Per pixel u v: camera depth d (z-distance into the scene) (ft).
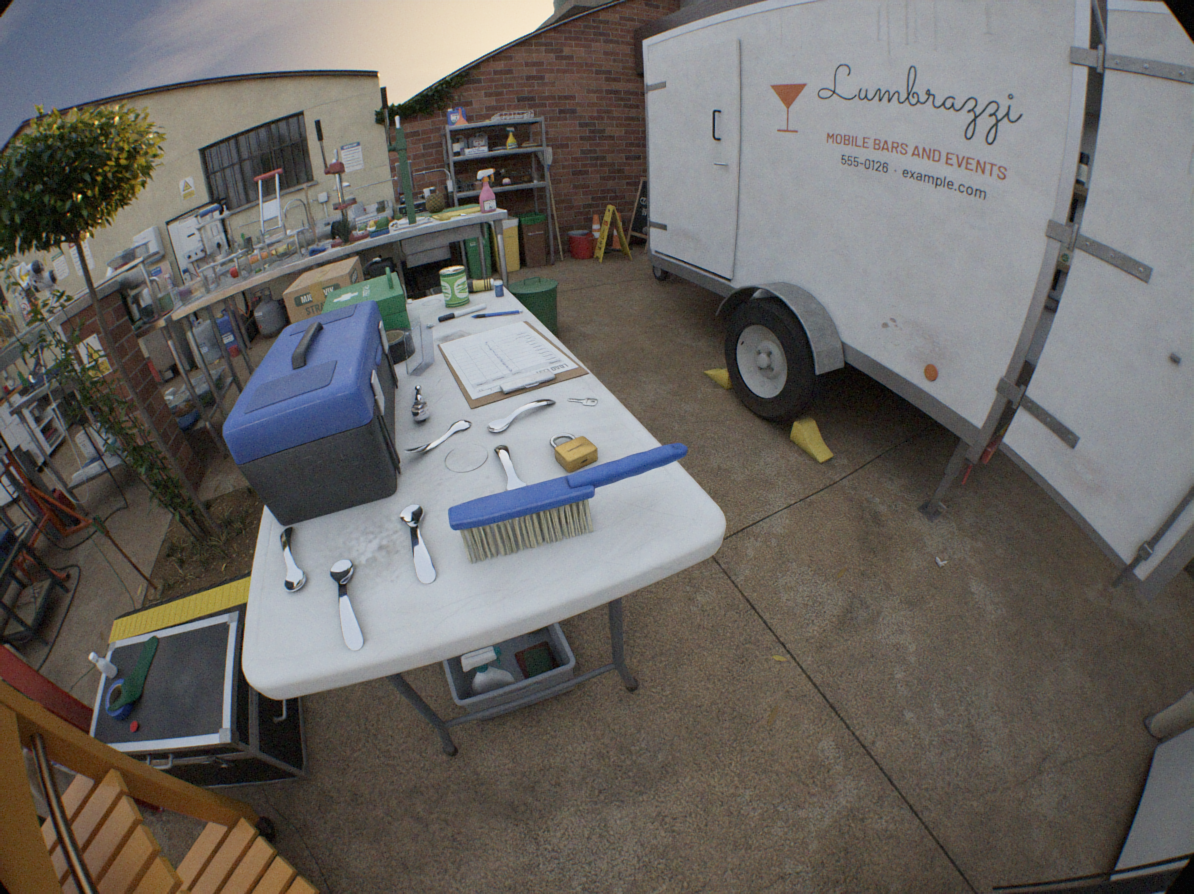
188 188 8.143
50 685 1.250
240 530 4.773
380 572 1.489
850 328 4.781
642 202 15.023
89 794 0.692
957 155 2.495
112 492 5.487
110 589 3.642
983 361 3.133
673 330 9.104
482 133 11.839
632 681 3.163
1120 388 1.655
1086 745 1.582
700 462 5.618
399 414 2.371
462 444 2.108
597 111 12.723
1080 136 1.252
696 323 9.416
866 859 1.754
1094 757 1.437
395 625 1.308
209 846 1.351
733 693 3.178
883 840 1.835
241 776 2.088
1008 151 1.977
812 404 5.539
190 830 1.669
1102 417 1.880
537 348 2.917
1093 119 2.026
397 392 2.584
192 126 7.021
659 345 8.501
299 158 9.857
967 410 3.475
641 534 1.609
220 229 4.533
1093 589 2.883
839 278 4.660
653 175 7.361
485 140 12.036
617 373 7.620
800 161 4.400
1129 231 1.195
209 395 6.265
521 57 10.520
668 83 5.754
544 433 2.147
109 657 1.955
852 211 4.050
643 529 1.628
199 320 10.065
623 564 1.503
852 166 3.741
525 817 2.423
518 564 1.520
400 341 2.868
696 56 4.871
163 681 1.966
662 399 6.878
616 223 13.839
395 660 1.234
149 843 0.671
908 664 3.042
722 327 9.223
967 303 3.113
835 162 3.929
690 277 7.688
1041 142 1.626
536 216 12.955
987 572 3.620
